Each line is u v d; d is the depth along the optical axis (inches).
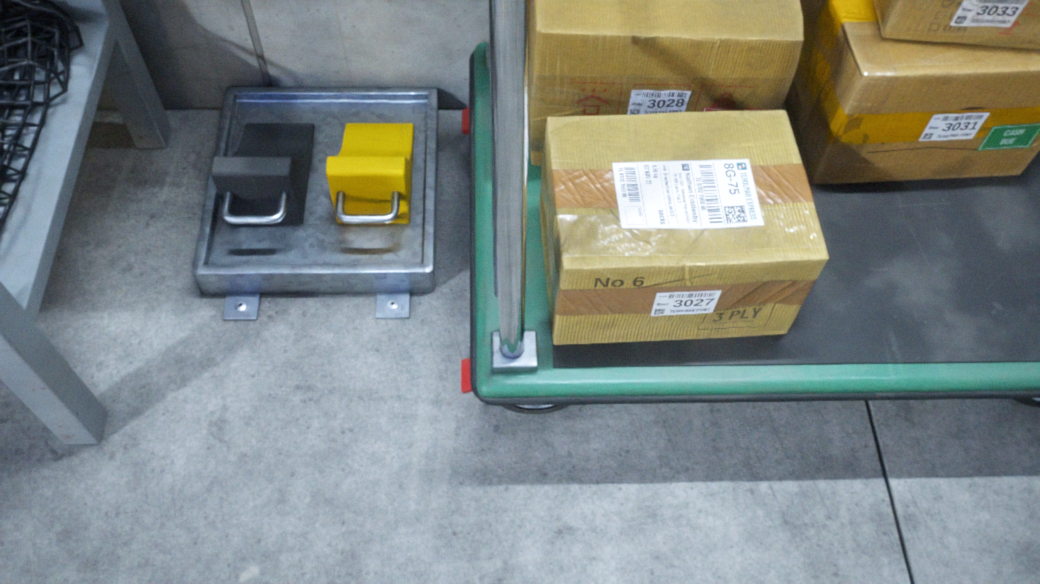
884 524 39.19
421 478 39.58
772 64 35.22
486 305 36.89
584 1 34.92
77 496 38.66
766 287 33.29
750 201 33.14
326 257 43.71
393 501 39.00
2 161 35.70
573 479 39.78
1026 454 41.11
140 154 48.43
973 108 36.96
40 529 37.88
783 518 39.18
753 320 35.57
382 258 43.79
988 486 40.25
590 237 32.02
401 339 43.13
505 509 38.98
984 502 39.86
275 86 48.86
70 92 39.04
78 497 38.64
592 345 35.99
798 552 38.43
